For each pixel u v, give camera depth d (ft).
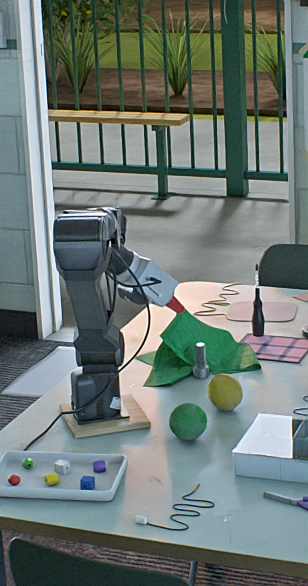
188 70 21.719
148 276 8.412
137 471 7.498
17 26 14.906
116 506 7.112
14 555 6.439
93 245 7.291
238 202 21.587
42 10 31.918
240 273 18.111
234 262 18.586
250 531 6.789
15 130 15.346
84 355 7.990
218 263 18.575
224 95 21.493
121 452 7.733
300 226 14.423
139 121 21.660
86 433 7.952
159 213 21.166
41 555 6.303
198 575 10.755
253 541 6.690
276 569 6.535
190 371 8.781
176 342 8.789
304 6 13.615
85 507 7.116
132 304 17.109
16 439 7.970
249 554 6.570
